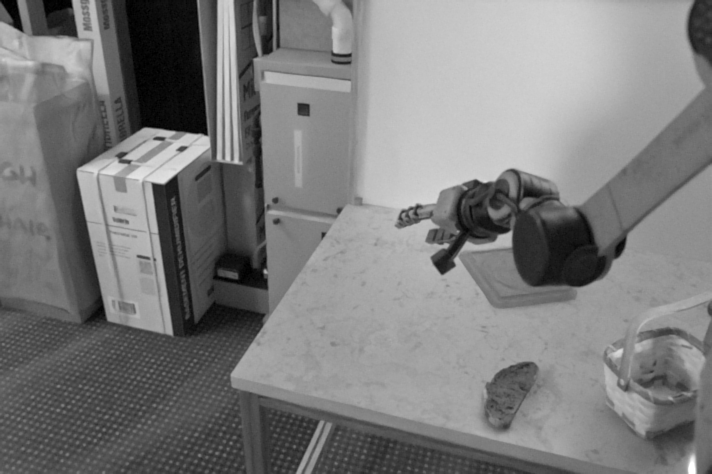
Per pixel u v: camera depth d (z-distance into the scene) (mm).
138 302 2439
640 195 537
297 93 1979
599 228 601
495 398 1088
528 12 1383
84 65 2538
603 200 591
